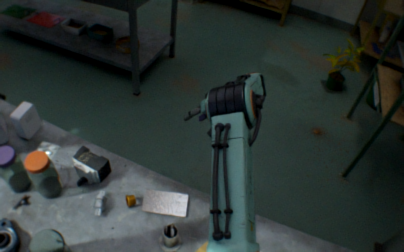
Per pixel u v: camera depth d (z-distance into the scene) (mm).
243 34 3201
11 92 2216
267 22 3485
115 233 664
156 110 2238
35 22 2584
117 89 2361
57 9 2806
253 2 3434
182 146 2022
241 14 3559
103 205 687
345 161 2068
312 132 2244
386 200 1852
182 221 706
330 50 3194
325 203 1805
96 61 2599
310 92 2598
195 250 658
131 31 1924
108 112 2173
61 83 2348
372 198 1856
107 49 2365
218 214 336
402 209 1808
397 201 1852
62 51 2666
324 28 3583
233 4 3750
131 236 664
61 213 680
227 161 363
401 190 1921
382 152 2167
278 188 1857
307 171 1973
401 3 2537
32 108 802
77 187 737
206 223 708
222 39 3074
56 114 2103
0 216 649
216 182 349
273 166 1978
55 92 2266
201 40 3016
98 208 685
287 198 1810
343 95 2626
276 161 2010
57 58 2583
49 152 793
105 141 1981
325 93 2614
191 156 1970
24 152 790
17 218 653
